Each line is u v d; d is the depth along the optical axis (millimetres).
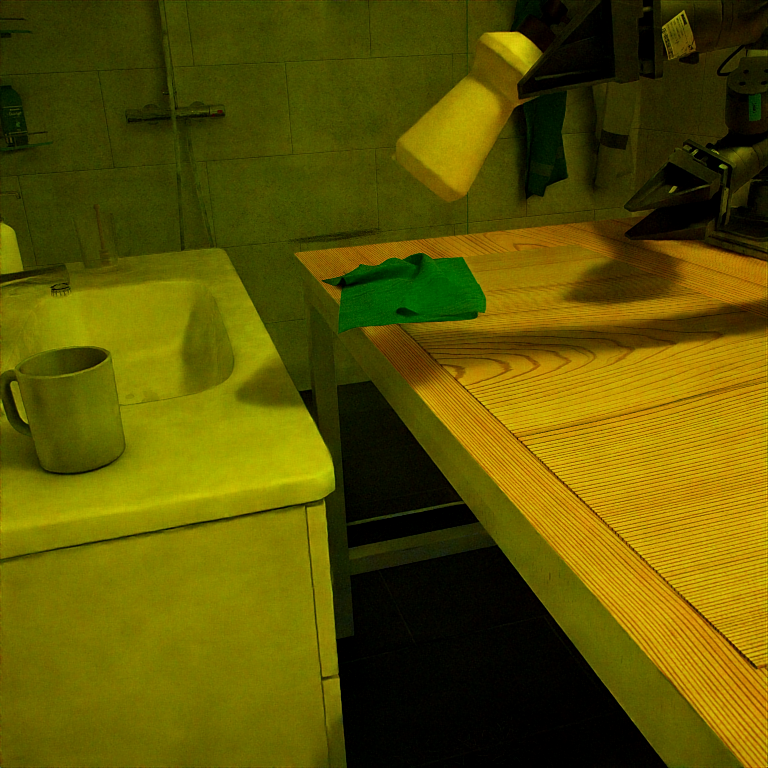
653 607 492
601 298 1099
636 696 492
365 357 1069
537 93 620
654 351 899
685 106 2818
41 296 1295
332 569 1674
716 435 699
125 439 777
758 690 425
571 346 926
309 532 720
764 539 550
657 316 1015
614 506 598
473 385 830
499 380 839
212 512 679
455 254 1392
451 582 1948
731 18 612
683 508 591
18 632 673
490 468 666
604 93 2867
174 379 1284
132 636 705
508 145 2982
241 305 1194
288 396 859
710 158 942
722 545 546
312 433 770
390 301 1127
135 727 741
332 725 810
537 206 3104
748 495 604
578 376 840
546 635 1756
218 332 1220
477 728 1522
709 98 2693
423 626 1802
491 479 652
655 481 630
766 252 1256
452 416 766
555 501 613
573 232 1517
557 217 3145
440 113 646
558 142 2838
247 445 752
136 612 697
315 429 779
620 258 1313
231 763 789
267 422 799
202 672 740
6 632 670
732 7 608
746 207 1387
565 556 546
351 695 1615
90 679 709
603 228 1539
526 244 1440
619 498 608
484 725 1528
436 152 642
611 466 656
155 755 759
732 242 1329
